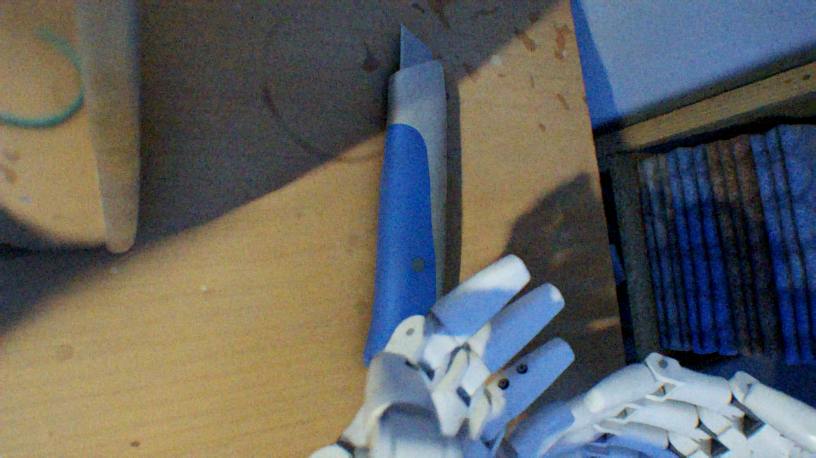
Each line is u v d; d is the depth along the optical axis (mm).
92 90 89
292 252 253
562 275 330
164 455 217
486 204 309
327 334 256
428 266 260
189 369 226
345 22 282
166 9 239
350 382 258
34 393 198
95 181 121
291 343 248
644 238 863
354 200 271
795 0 468
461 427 169
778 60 640
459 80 312
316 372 251
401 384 101
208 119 243
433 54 305
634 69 626
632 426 233
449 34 313
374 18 290
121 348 215
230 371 234
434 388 151
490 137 317
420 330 151
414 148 266
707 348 763
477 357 164
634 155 878
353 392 259
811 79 593
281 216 253
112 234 157
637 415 218
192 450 222
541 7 351
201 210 236
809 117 1008
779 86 627
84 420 205
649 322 845
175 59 239
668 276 826
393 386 100
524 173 326
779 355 688
